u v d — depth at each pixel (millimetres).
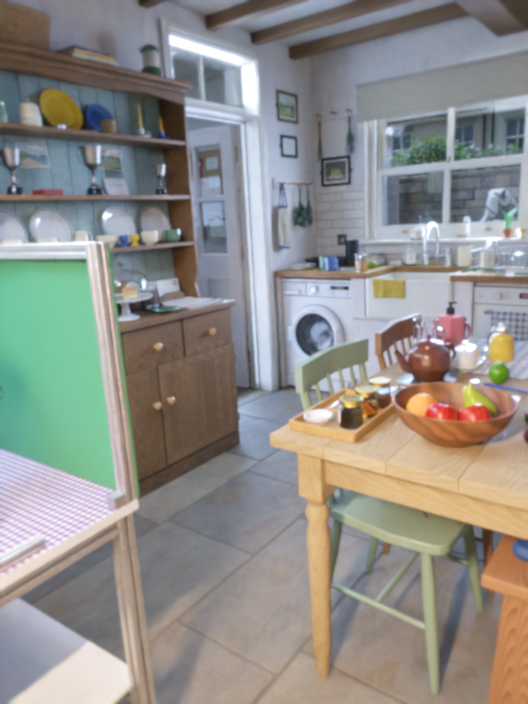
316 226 4454
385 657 1635
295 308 4078
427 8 3309
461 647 1657
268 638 1732
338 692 1523
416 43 3681
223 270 4158
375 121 4034
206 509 2527
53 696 1280
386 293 3550
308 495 1424
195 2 3035
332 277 3762
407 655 1638
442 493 1219
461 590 1904
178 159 3010
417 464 1183
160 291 3046
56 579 2079
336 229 4344
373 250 4195
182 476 2869
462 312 3305
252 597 1924
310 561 1480
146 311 2811
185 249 3133
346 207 4248
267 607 1871
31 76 2417
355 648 1674
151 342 2597
